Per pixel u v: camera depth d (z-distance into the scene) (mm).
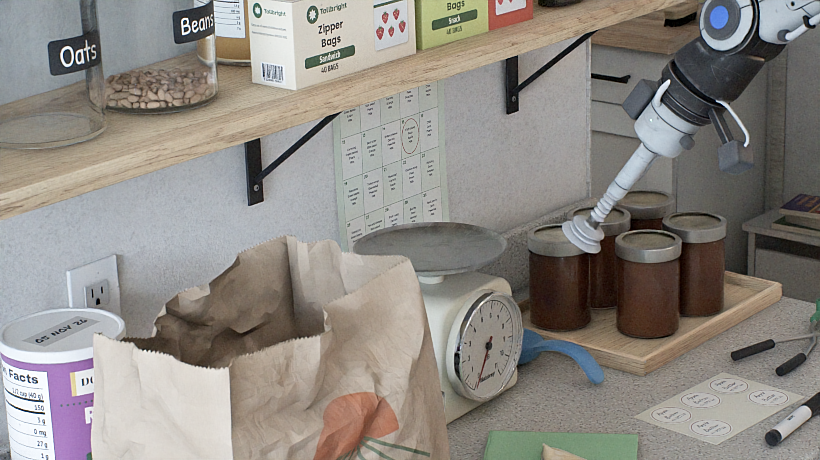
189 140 1848
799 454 2190
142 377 1631
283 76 2009
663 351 2443
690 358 2470
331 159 2413
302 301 1893
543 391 2384
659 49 4349
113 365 1652
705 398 2343
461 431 2279
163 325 1765
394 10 2102
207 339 1819
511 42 2210
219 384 1578
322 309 1888
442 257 2311
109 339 1651
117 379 1650
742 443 2223
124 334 1974
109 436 1673
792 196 4747
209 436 1592
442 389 2272
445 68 2126
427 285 2316
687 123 1817
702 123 1814
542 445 2212
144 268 2202
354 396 1717
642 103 1851
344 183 2437
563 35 2285
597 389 2384
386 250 2342
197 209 2250
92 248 2136
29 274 2074
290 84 2005
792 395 2345
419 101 2523
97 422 1695
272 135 2324
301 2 1986
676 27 4430
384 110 2472
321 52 2023
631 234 2535
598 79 4511
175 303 1770
